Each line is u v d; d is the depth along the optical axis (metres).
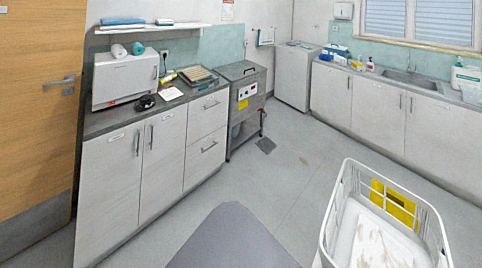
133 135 1.108
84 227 0.954
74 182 1.346
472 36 1.975
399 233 0.813
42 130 1.123
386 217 0.854
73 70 1.217
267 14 2.986
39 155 1.117
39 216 1.122
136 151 1.104
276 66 3.019
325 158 1.870
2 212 1.022
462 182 1.502
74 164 1.233
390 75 2.261
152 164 1.192
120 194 1.067
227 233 0.284
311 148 1.992
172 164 1.290
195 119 1.415
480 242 1.246
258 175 1.642
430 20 2.238
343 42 2.818
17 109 1.051
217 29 2.250
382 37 2.577
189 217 1.295
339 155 1.919
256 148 1.949
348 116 2.182
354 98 2.145
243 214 0.311
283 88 2.886
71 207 1.244
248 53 2.678
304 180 1.620
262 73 2.082
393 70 2.274
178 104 1.312
